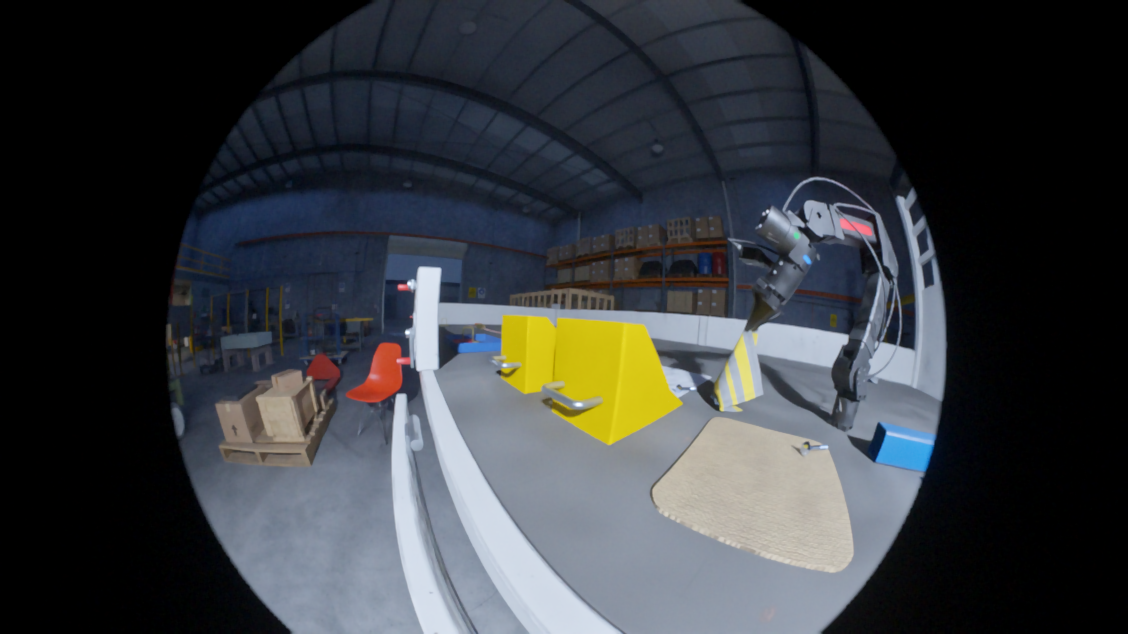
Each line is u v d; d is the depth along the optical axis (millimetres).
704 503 125
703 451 202
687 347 1402
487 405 332
